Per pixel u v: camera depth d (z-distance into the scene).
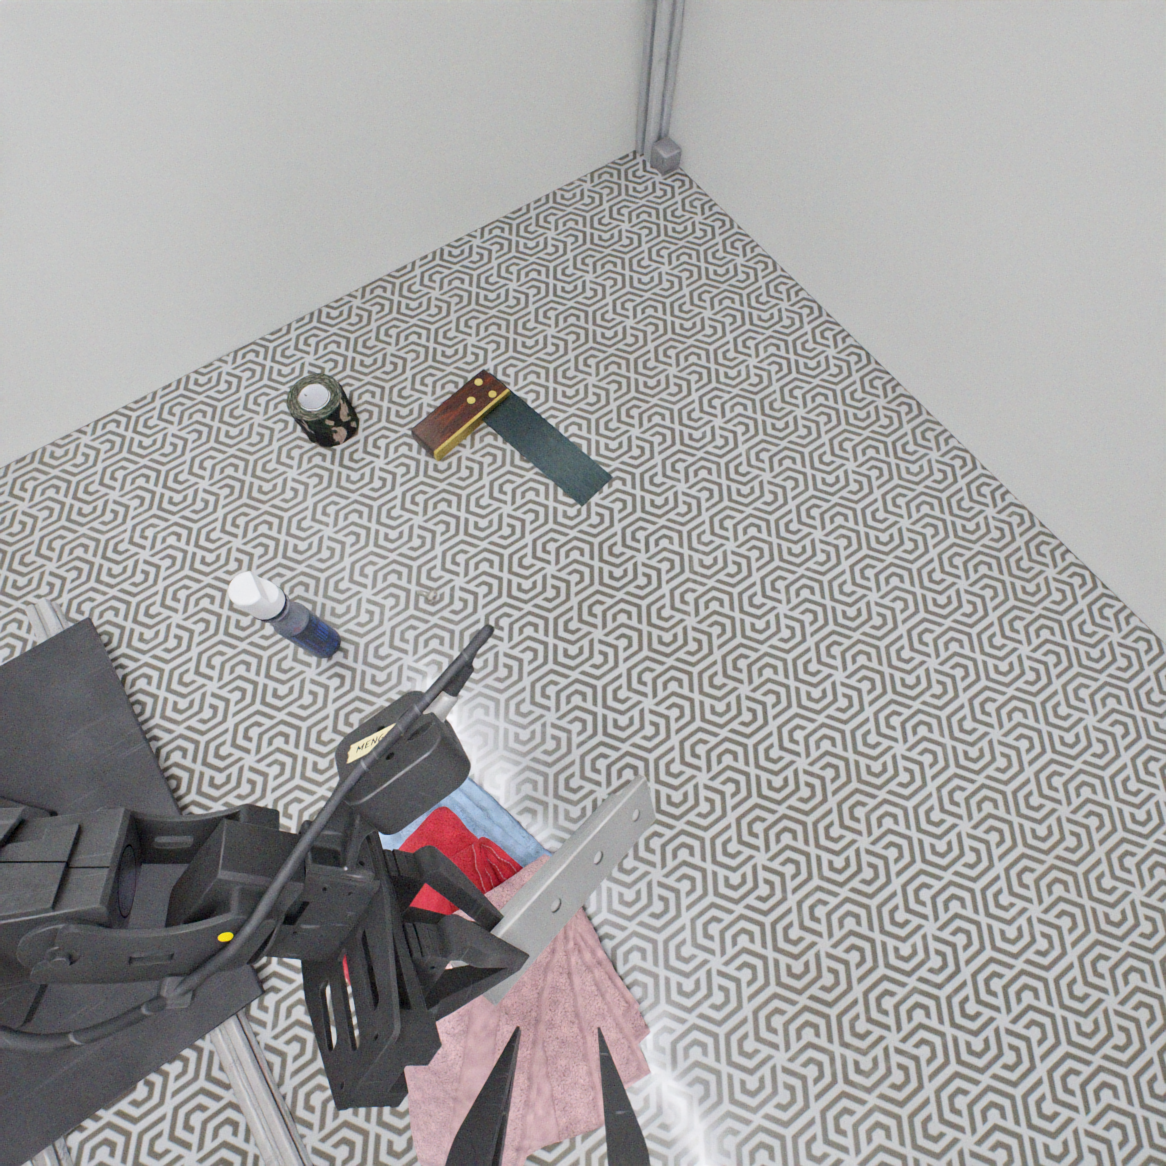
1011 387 0.626
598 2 0.676
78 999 0.514
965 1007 0.537
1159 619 0.630
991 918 0.559
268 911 0.246
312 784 0.594
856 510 0.687
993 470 0.697
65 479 0.697
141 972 0.240
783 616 0.648
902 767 0.600
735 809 0.588
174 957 0.242
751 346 0.756
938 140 0.557
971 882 0.568
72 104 0.502
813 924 0.557
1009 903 0.563
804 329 0.765
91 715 0.588
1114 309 0.515
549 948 0.483
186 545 0.672
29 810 0.553
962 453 0.710
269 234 0.669
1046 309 0.559
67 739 0.581
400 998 0.271
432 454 0.697
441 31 0.611
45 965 0.224
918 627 0.645
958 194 0.568
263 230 0.662
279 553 0.669
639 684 0.625
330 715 0.615
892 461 0.707
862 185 0.641
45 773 0.571
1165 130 0.432
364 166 0.670
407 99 0.642
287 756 0.602
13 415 0.664
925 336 0.676
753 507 0.688
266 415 0.724
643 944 0.552
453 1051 0.458
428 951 0.294
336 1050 0.262
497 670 0.629
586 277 0.790
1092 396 0.567
